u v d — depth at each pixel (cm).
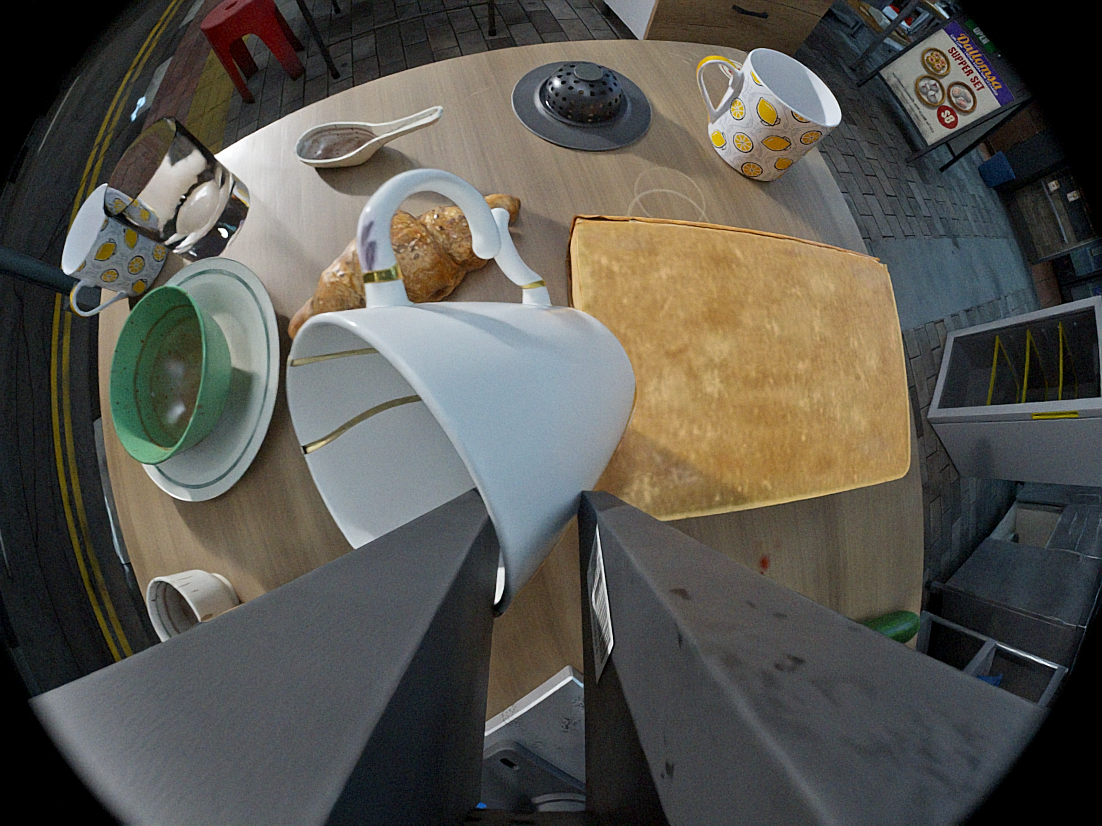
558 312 12.5
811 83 17.8
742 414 18.8
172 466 20.3
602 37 105.2
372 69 99.6
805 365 19.2
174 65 93.6
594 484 11.1
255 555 21.9
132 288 20.0
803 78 17.9
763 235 19.8
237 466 20.4
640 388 18.6
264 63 97.2
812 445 19.0
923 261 110.7
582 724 21.2
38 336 84.0
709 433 18.7
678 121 24.9
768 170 23.1
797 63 17.0
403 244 18.7
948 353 104.9
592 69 21.1
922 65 71.9
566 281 23.8
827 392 19.2
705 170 24.8
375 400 12.9
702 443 18.7
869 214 109.4
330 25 99.7
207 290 21.1
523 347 8.8
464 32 102.5
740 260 19.2
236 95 95.9
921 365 108.0
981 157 127.2
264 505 22.2
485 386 7.1
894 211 110.9
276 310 22.6
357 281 19.1
